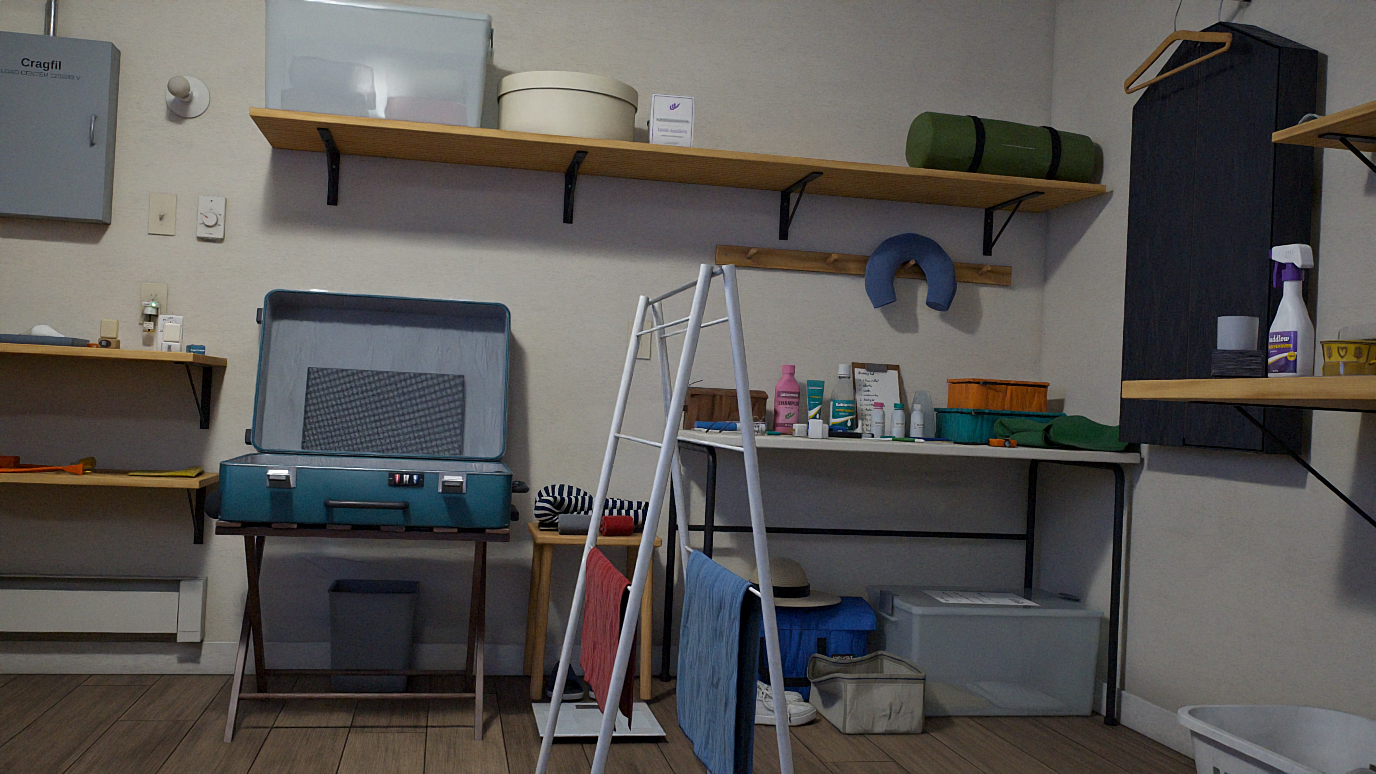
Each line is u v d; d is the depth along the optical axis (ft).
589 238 11.748
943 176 11.044
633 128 10.962
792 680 10.937
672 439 5.340
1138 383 7.626
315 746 8.955
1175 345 9.671
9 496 10.712
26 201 10.474
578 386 11.718
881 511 12.322
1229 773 7.135
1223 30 9.227
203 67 11.055
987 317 12.565
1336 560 8.347
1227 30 9.178
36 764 8.234
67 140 10.542
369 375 10.973
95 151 10.586
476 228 11.534
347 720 9.699
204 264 11.047
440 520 9.204
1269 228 8.597
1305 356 6.408
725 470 12.002
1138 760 9.640
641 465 11.835
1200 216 9.400
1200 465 9.903
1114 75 11.518
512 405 11.591
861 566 12.276
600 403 11.759
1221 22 9.283
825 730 10.094
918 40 12.433
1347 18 8.506
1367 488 8.100
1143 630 10.583
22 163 10.469
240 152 11.115
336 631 10.540
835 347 12.236
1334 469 8.409
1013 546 12.607
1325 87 8.688
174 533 10.982
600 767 5.267
